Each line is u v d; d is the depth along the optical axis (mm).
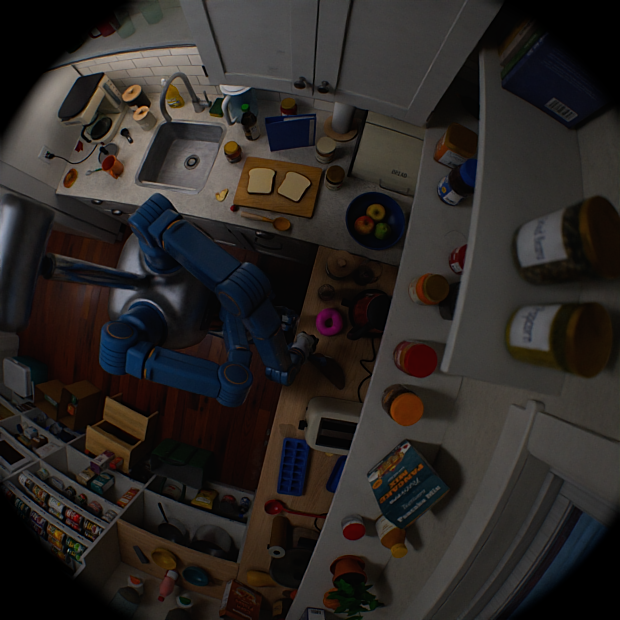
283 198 1254
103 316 2118
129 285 800
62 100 948
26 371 1774
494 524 452
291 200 1248
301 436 1275
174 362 784
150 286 925
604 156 360
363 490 793
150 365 748
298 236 1278
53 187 1187
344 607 569
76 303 2105
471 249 423
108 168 1202
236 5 432
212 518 1656
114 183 1240
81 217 1538
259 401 2170
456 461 696
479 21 341
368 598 618
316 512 1276
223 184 1265
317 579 786
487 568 453
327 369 1266
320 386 1279
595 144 381
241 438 2163
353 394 1285
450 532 584
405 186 1244
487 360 419
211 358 2157
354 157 1171
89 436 1678
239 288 671
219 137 1369
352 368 1285
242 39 556
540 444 419
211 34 527
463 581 450
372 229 1223
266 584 1179
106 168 1184
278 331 779
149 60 960
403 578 664
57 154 1114
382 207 1217
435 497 583
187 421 2146
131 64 972
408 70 572
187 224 730
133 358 738
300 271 2187
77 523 1063
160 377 774
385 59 556
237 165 1267
